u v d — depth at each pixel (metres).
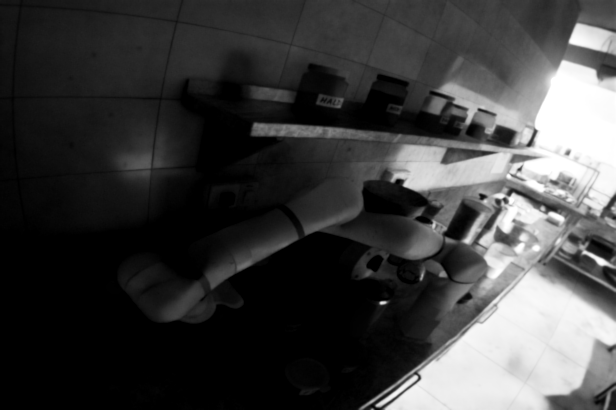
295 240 0.488
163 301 0.341
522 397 1.597
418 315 0.840
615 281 3.018
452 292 0.770
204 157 0.846
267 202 1.099
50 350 0.571
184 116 0.747
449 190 1.951
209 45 0.672
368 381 0.713
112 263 0.819
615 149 4.317
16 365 0.506
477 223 1.133
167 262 0.375
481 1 1.129
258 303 0.897
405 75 1.133
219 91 0.747
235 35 0.691
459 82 1.383
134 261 0.361
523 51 1.627
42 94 0.520
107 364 0.591
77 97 0.568
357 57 0.950
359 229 0.633
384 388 0.700
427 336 0.858
